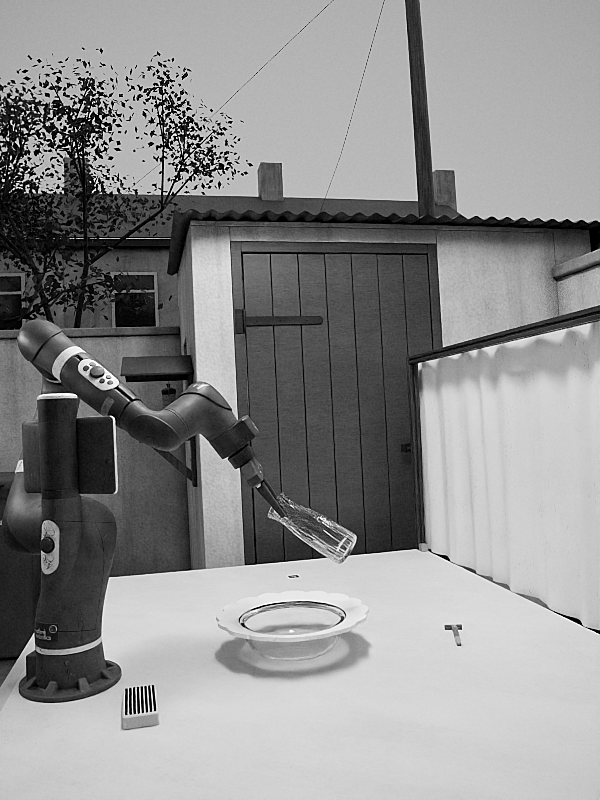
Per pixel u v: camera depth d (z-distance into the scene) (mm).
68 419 1307
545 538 1662
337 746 1009
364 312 2726
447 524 2276
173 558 4172
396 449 2733
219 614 1471
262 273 2640
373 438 2713
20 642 3423
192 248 2581
